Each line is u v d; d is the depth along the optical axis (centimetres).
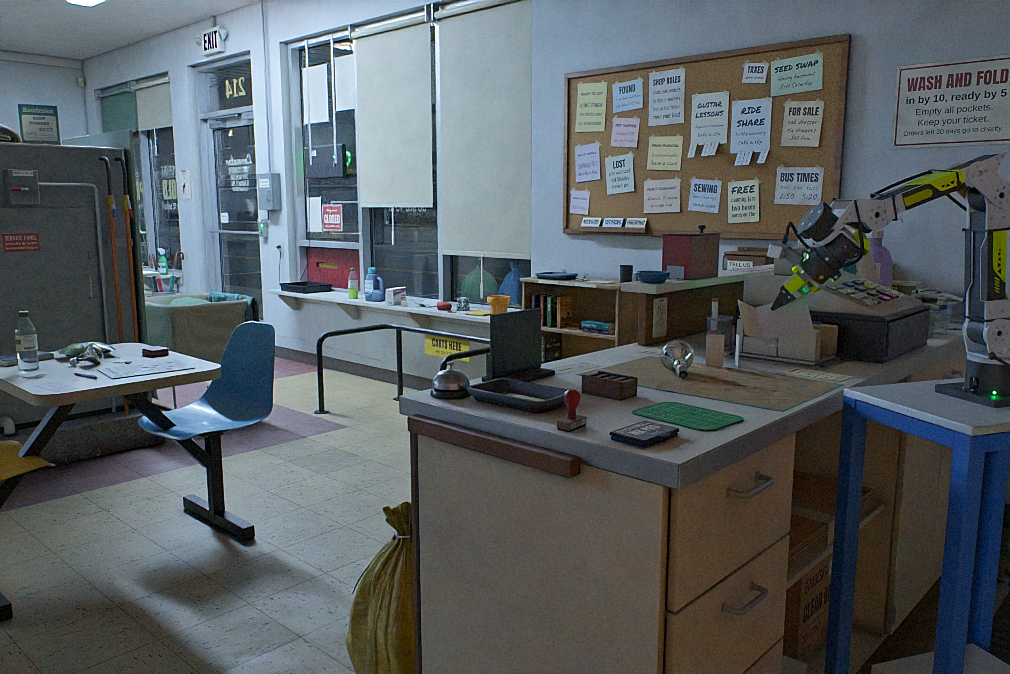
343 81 616.6
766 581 153.7
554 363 200.2
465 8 501.0
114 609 262.1
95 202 417.0
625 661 133.7
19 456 275.1
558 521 140.3
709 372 188.6
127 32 772.0
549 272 464.0
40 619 255.7
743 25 379.0
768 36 371.5
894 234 344.3
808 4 357.5
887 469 216.4
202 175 769.6
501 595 152.6
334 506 351.8
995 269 150.4
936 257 334.1
